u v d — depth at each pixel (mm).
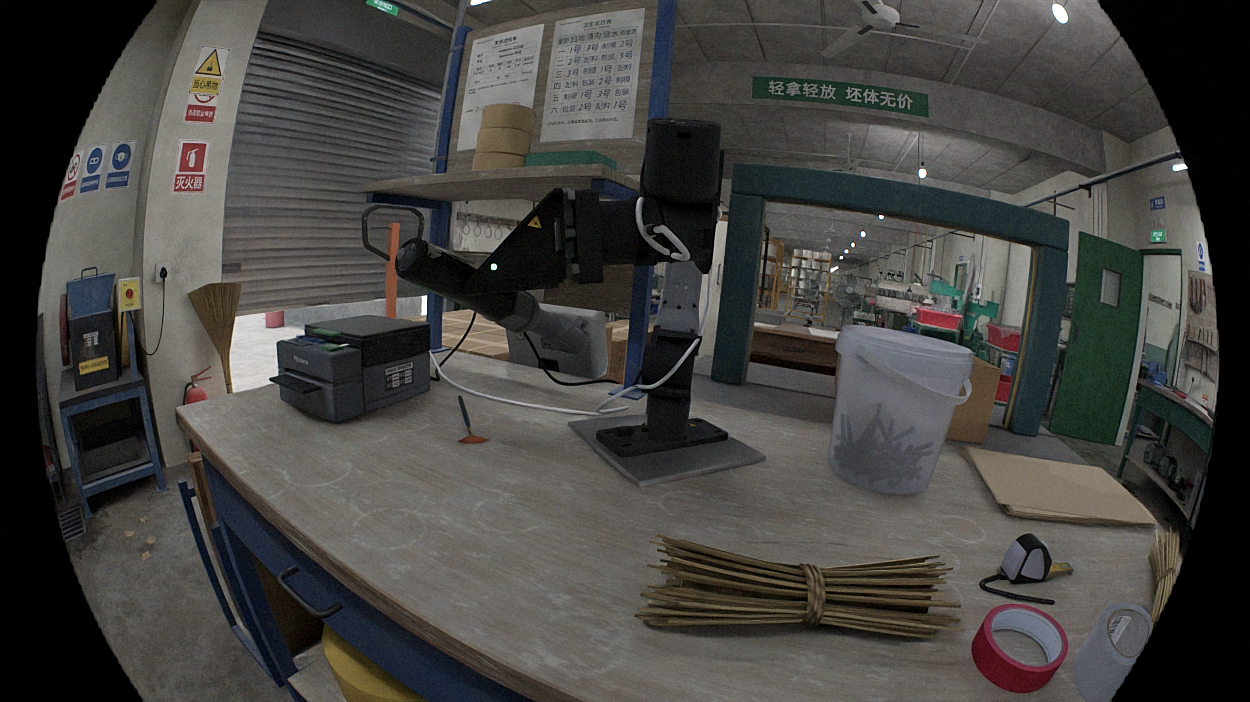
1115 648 142
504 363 1059
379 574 322
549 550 397
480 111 956
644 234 364
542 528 432
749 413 852
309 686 668
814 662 272
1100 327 2905
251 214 2109
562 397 851
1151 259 2902
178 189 1369
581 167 637
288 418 588
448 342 1471
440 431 633
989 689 209
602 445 628
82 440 1041
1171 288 2750
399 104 2974
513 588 339
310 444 523
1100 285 2848
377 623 376
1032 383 838
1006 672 205
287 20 1752
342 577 329
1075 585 294
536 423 710
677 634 304
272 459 462
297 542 358
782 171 1008
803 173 990
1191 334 1558
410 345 728
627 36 798
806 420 833
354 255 2924
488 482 509
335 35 2116
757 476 587
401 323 747
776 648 289
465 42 946
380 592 305
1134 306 2626
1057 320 789
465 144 985
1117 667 120
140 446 1346
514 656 267
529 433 667
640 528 449
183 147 1322
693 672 267
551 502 483
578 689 246
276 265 2349
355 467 489
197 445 481
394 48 2585
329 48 2196
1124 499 429
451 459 552
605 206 373
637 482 535
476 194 905
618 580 365
